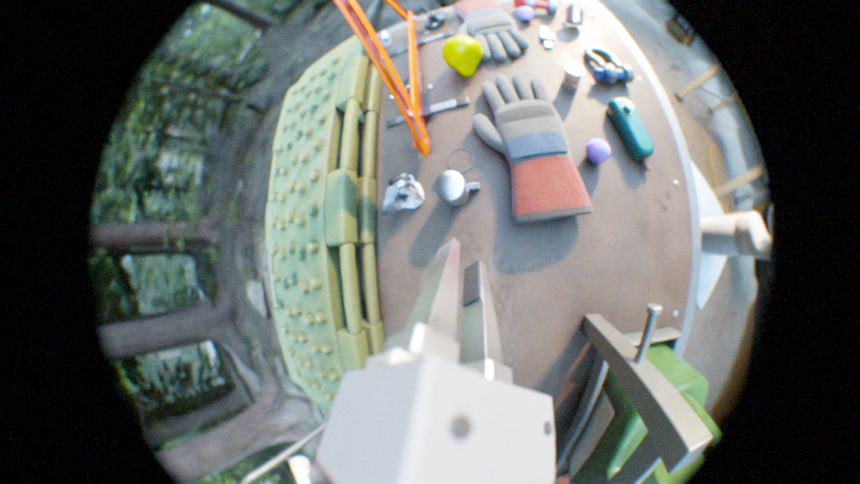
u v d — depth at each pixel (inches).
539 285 9.85
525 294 10.16
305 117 12.28
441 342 2.50
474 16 8.35
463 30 9.25
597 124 7.70
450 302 3.30
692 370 2.66
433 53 11.22
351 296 10.98
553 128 7.88
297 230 12.41
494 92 9.10
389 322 13.62
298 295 12.80
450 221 11.60
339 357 11.51
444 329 2.82
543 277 9.75
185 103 30.82
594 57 6.15
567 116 8.41
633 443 2.72
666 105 4.78
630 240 7.59
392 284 13.32
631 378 3.44
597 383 6.36
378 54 5.79
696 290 5.11
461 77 10.63
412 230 12.55
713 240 5.68
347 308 10.93
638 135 5.91
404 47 11.92
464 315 4.29
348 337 10.92
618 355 4.64
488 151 10.48
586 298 8.79
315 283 11.10
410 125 8.82
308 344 12.89
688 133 13.61
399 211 12.85
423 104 11.28
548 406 2.21
